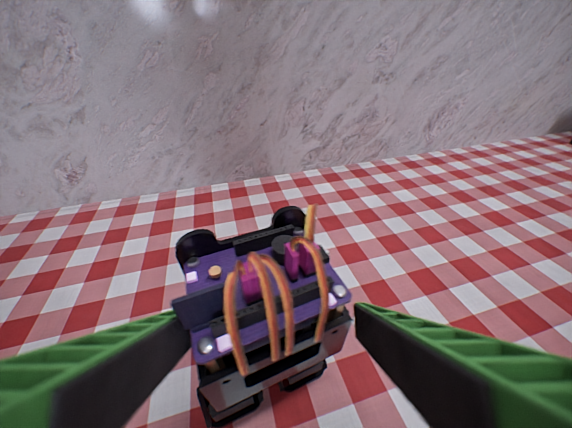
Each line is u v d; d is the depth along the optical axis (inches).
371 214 11.45
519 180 13.77
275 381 4.33
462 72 13.75
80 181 11.72
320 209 11.82
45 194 11.65
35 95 9.29
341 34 10.87
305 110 12.60
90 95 9.75
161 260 9.34
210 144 12.34
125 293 8.18
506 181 13.70
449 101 14.75
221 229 10.74
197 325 3.14
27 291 8.30
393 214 11.43
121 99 10.12
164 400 5.80
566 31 13.95
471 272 8.68
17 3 7.77
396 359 2.32
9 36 8.16
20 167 10.65
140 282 8.53
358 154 15.36
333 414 5.55
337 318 3.94
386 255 9.39
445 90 14.18
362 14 10.61
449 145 17.09
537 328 7.05
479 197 12.46
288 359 4.62
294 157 14.20
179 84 10.36
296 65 11.15
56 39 8.51
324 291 2.92
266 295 2.70
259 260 2.78
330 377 6.14
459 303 7.72
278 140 13.24
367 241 10.01
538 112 17.48
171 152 12.05
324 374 6.19
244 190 13.31
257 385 4.07
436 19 11.58
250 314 3.07
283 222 4.56
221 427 5.36
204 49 9.84
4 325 7.35
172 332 2.73
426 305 7.68
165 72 9.96
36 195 11.57
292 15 9.94
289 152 13.90
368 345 3.05
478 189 13.07
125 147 11.33
